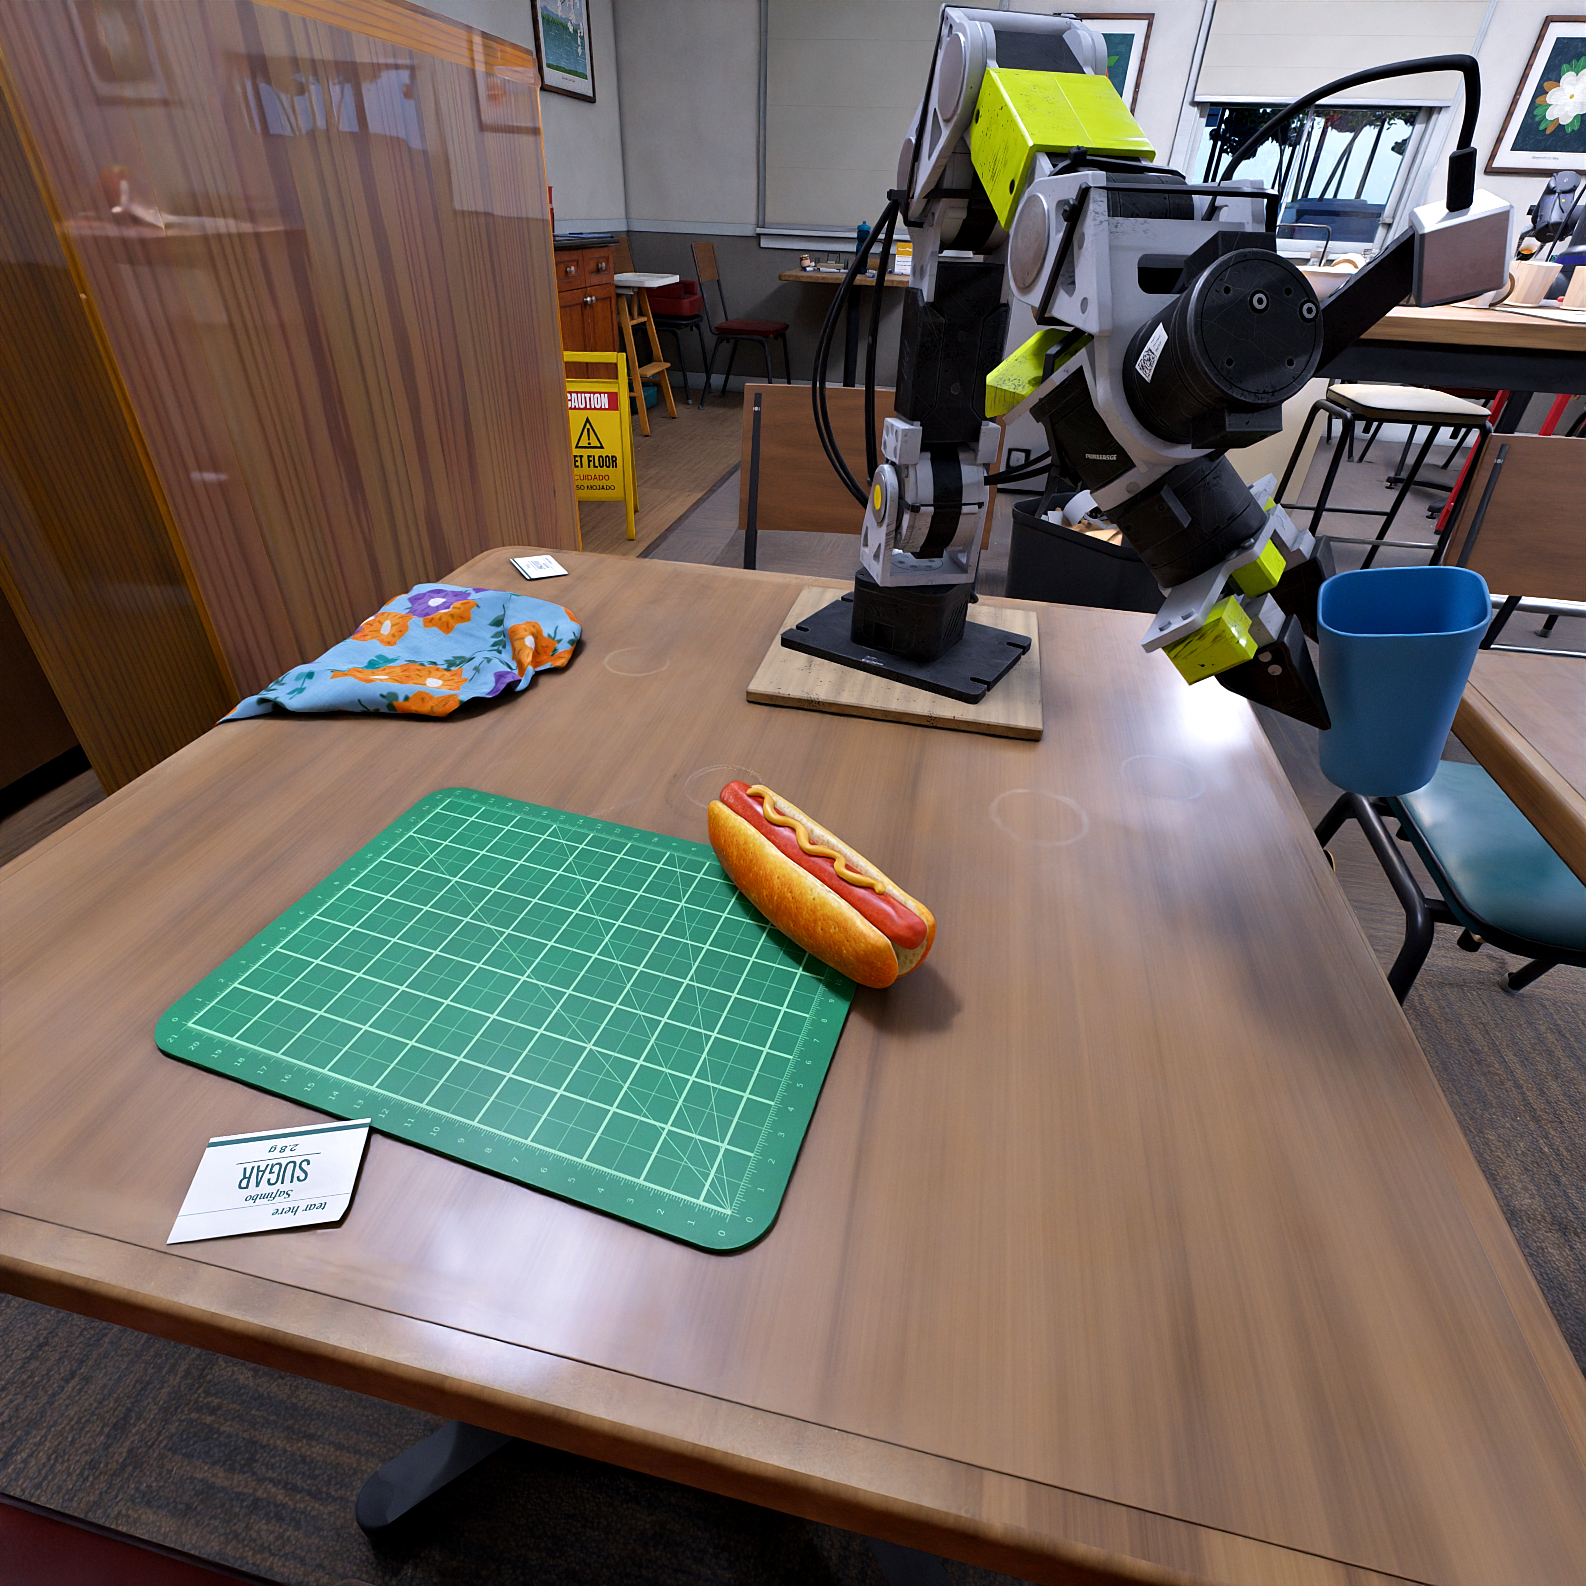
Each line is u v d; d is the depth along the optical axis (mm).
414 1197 329
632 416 5004
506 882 476
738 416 5102
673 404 4943
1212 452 382
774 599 835
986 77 432
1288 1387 285
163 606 1016
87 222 825
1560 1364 295
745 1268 311
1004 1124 364
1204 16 4283
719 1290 305
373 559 1348
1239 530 387
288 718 620
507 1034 390
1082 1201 337
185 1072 372
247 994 404
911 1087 378
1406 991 1005
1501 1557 251
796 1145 349
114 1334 953
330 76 1130
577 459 3085
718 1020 401
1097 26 4387
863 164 4888
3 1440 871
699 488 3809
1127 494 393
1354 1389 285
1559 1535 255
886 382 5531
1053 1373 286
